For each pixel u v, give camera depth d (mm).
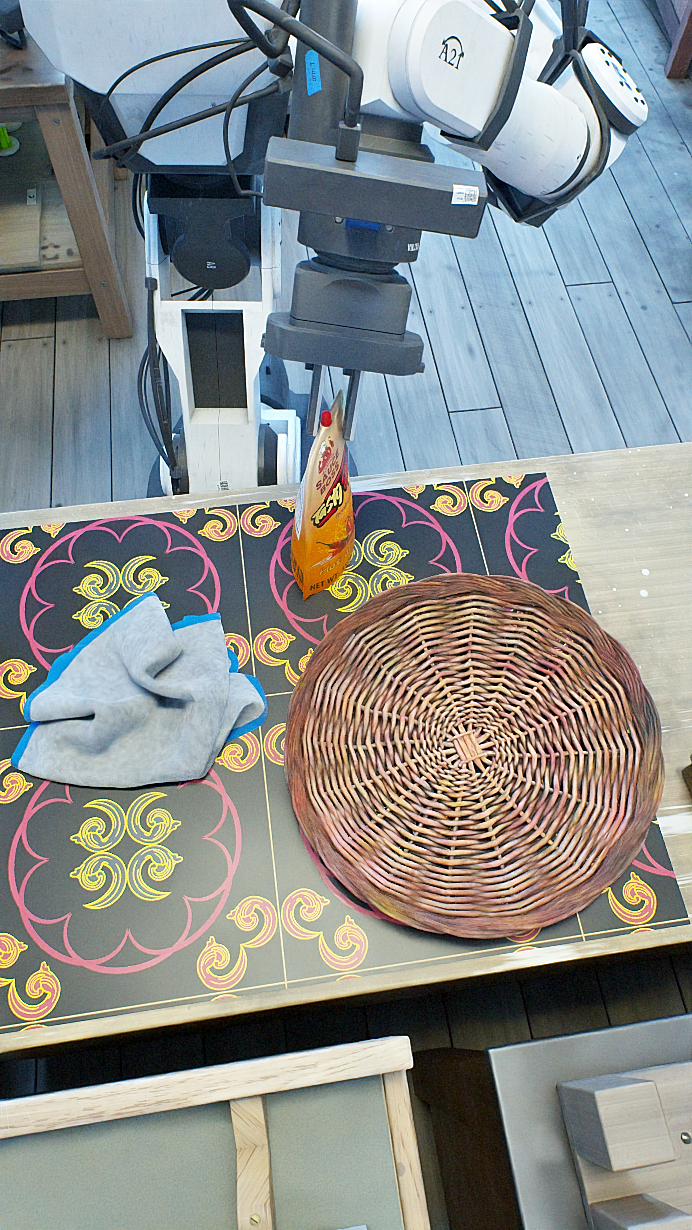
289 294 2255
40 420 2026
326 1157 577
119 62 776
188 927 644
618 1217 509
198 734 680
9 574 789
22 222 1983
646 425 2068
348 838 659
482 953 641
